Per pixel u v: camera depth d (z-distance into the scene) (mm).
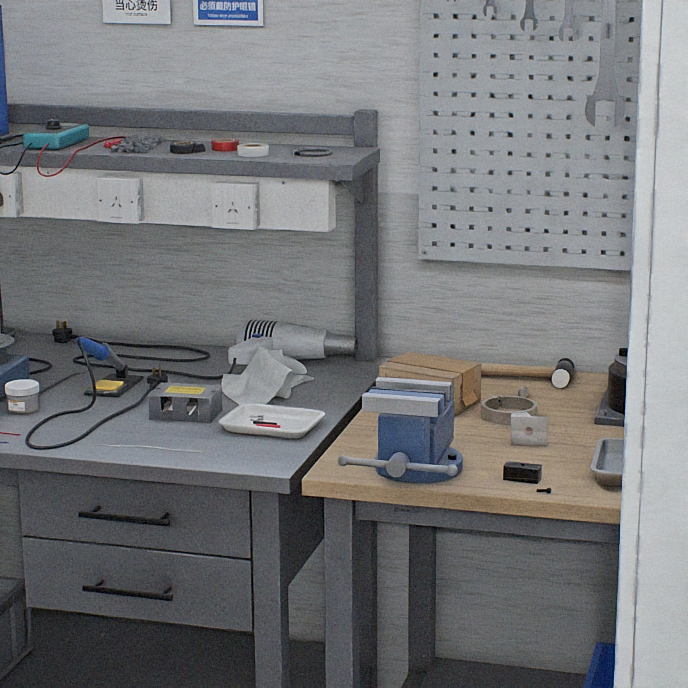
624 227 3312
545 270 3402
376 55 3377
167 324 3654
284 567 2946
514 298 3434
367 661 3646
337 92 3418
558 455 2937
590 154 3292
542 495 2749
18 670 3602
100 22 3513
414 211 3441
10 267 3718
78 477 2977
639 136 1013
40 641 3738
